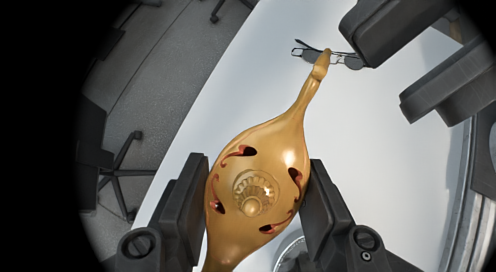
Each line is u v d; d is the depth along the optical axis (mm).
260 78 301
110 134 1130
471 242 231
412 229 269
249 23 325
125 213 966
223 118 282
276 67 308
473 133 297
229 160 79
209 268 71
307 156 84
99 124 640
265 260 244
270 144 80
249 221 77
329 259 68
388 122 304
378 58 65
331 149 285
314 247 78
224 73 298
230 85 294
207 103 285
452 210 281
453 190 288
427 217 275
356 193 274
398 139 299
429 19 56
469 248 229
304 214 93
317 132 289
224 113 283
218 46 1337
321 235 71
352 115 301
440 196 284
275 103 294
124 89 1210
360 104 307
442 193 286
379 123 302
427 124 310
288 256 202
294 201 86
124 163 1100
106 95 1184
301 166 83
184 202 60
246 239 78
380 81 320
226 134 277
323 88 307
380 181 281
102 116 656
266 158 79
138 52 1278
